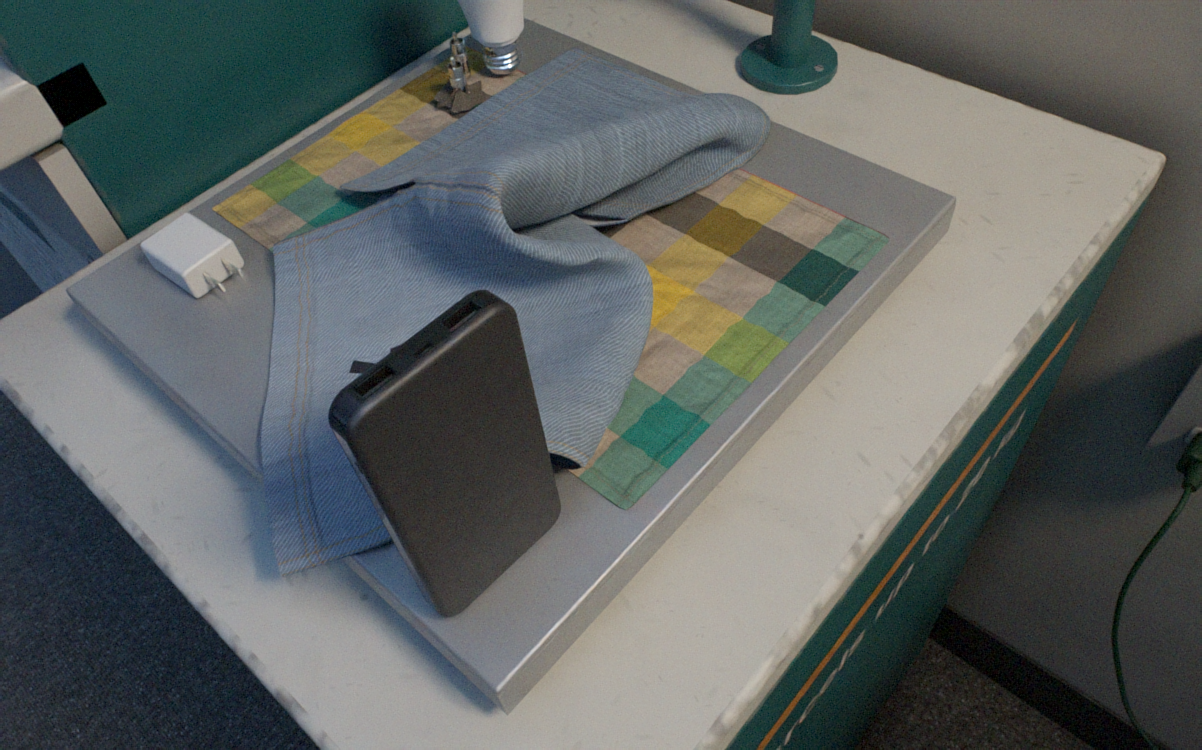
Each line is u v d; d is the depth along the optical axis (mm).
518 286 467
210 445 485
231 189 559
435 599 347
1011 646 1078
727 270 477
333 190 548
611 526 388
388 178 533
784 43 629
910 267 495
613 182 473
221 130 619
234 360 468
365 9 658
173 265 488
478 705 385
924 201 498
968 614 1099
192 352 474
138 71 558
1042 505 884
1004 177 563
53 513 1443
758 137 522
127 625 1307
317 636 411
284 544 396
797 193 511
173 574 439
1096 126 608
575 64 607
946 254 526
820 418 462
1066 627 982
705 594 407
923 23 646
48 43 512
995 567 1001
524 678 361
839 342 463
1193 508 758
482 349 285
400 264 482
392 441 276
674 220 505
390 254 482
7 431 1559
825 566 411
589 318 449
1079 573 911
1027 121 595
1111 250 575
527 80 599
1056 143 579
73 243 670
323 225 495
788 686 440
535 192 442
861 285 463
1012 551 962
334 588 425
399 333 463
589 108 573
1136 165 560
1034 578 966
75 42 523
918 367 477
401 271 482
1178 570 815
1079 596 934
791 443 454
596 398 404
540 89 592
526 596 371
